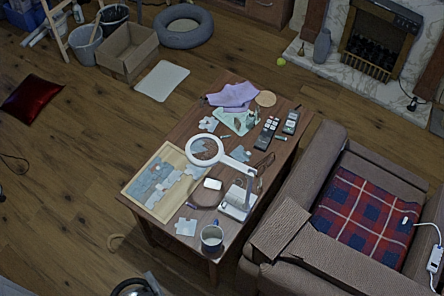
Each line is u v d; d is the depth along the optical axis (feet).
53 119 7.956
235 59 8.962
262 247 2.861
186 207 4.643
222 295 5.955
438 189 4.892
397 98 8.176
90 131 7.770
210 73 8.692
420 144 7.658
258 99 5.580
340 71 8.592
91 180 7.120
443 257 4.219
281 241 2.870
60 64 8.953
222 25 9.702
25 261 6.124
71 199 6.880
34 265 6.096
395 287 2.635
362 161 5.592
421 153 7.525
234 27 9.658
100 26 8.847
